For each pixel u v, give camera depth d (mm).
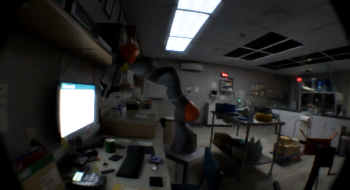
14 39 345
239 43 3673
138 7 2276
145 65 1033
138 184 731
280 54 3882
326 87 4094
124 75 1647
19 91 424
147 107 2974
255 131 5435
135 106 2473
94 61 1202
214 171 814
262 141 4082
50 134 674
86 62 1151
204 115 6585
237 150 2351
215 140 3178
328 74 4391
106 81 800
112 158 994
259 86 6887
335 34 1699
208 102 6571
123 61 864
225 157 2996
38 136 558
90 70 1258
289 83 7049
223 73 6617
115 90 812
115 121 1595
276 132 4918
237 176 2157
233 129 5787
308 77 5653
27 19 313
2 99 316
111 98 2054
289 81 7051
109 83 801
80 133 1084
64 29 471
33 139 505
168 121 3291
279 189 1397
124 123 1607
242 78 6775
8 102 353
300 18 1784
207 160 1036
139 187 703
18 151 387
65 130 704
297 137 3721
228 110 3018
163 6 2245
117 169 862
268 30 2570
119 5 1805
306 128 3383
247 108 2658
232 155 2425
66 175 643
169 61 6368
